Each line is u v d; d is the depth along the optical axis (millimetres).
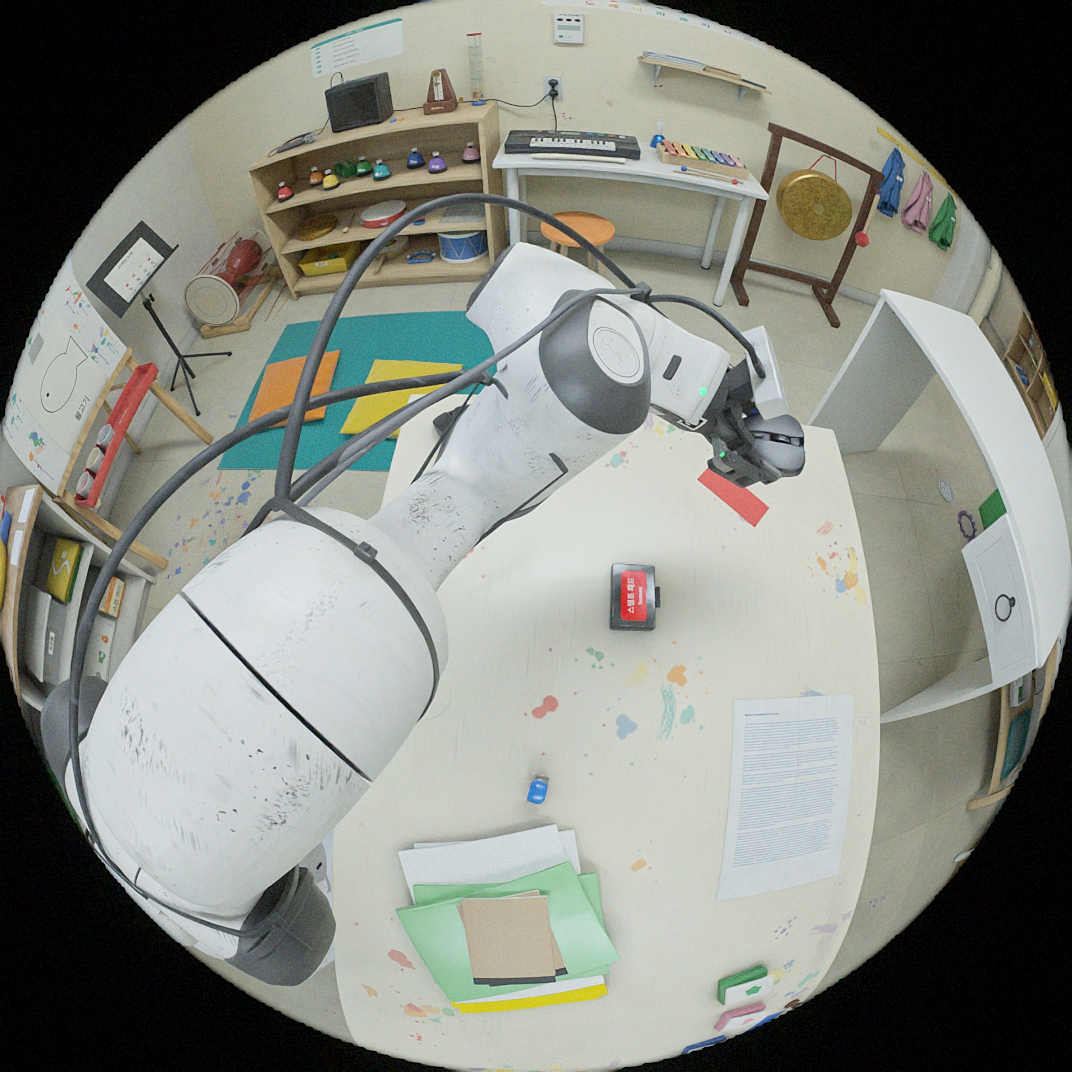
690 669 612
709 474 738
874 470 1453
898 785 980
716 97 1135
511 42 996
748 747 560
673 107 1240
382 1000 384
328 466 184
